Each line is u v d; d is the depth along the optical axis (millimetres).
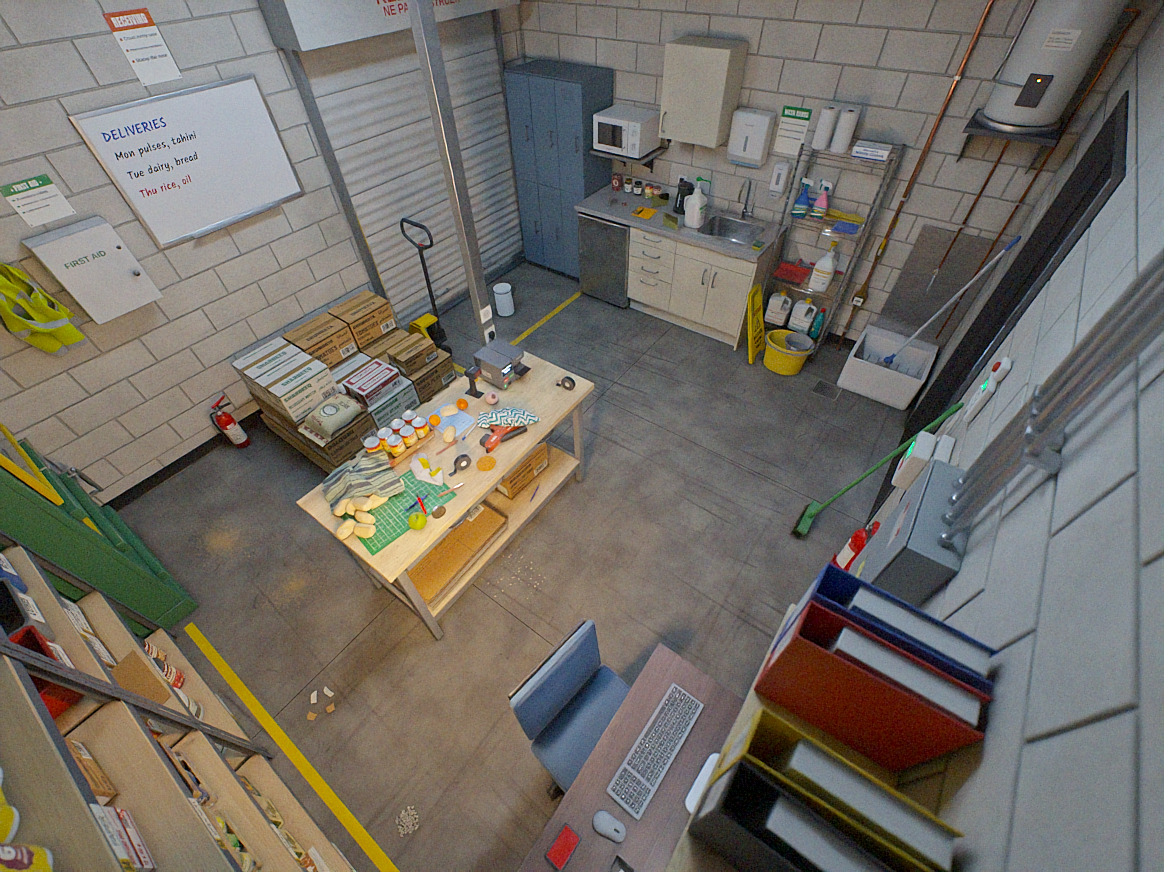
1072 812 546
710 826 785
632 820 1643
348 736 2486
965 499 1244
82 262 2672
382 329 4035
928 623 875
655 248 4299
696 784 1694
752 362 4318
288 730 2511
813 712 1003
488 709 2551
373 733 2492
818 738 1026
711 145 3783
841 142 3269
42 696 1550
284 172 3391
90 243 2665
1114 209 1508
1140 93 1945
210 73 2877
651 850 1591
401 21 3319
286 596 2997
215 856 1377
